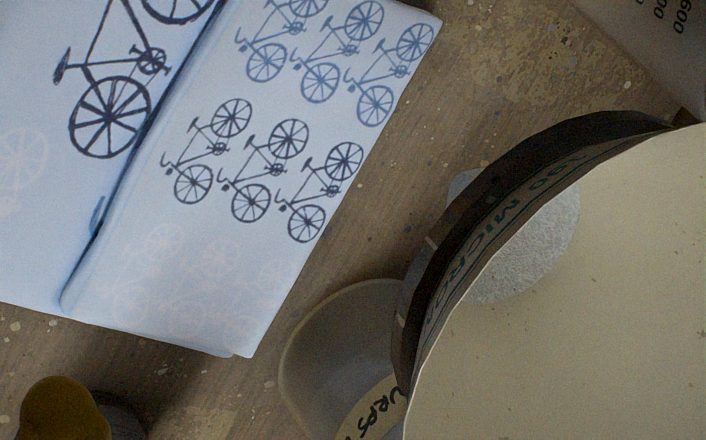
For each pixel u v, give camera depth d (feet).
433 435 1.146
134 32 1.527
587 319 1.304
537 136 1.065
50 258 1.641
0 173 1.530
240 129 1.662
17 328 1.720
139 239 1.671
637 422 1.280
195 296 1.772
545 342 1.300
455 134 1.903
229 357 1.940
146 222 1.663
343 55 1.662
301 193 1.753
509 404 1.261
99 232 1.650
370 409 1.772
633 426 1.279
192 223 1.705
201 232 1.721
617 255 1.288
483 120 1.914
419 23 1.683
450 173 1.943
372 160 1.855
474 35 1.814
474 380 1.245
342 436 1.798
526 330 1.302
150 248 1.691
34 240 1.611
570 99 1.976
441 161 1.920
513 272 1.319
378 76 1.711
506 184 1.056
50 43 1.472
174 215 1.683
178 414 1.956
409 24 1.675
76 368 1.809
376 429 1.748
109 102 1.574
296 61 1.635
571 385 1.289
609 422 1.281
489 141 1.944
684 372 1.276
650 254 1.269
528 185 1.028
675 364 1.279
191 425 1.983
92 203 1.640
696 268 1.250
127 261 1.681
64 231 1.636
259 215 1.746
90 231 1.664
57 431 0.927
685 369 1.276
